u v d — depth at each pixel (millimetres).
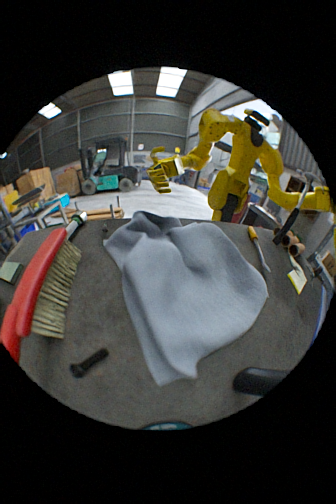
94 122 2479
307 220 512
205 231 165
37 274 64
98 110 1913
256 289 106
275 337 59
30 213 680
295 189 595
